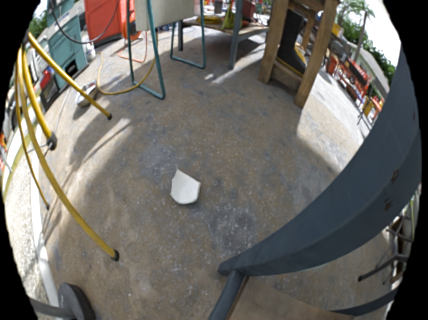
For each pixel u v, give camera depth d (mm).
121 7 1283
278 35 679
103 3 1069
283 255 74
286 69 844
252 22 1415
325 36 467
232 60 944
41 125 159
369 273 195
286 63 857
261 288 158
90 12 1077
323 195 55
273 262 88
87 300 208
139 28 513
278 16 598
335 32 1349
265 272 115
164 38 1398
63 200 188
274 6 569
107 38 1592
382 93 592
